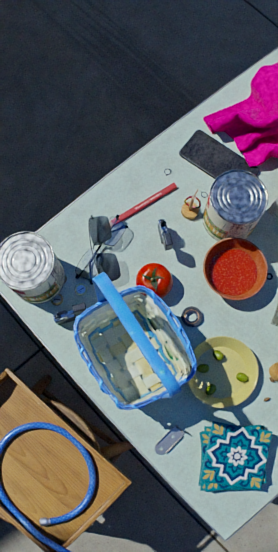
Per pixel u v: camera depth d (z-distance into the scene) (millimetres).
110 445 1440
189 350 923
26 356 1774
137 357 1033
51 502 1248
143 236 1089
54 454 1275
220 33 2063
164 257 1079
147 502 1672
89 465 1255
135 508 1667
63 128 1958
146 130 1958
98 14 2079
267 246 1086
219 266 1058
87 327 984
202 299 1061
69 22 2070
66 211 1099
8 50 2038
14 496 1250
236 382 1022
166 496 1677
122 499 1674
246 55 2040
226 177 993
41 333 1044
